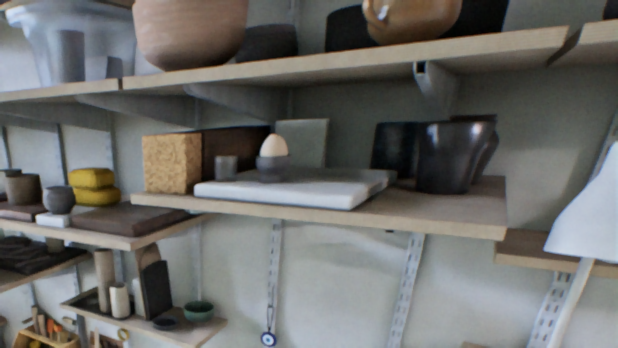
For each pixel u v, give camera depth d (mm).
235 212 670
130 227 860
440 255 909
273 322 1201
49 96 818
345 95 907
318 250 1064
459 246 882
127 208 1005
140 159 1290
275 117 927
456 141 607
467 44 440
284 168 678
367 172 750
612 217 413
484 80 768
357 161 939
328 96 926
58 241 1518
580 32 396
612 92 682
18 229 1038
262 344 1268
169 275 1389
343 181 672
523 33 413
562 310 573
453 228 505
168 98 1005
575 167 738
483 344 921
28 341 1927
